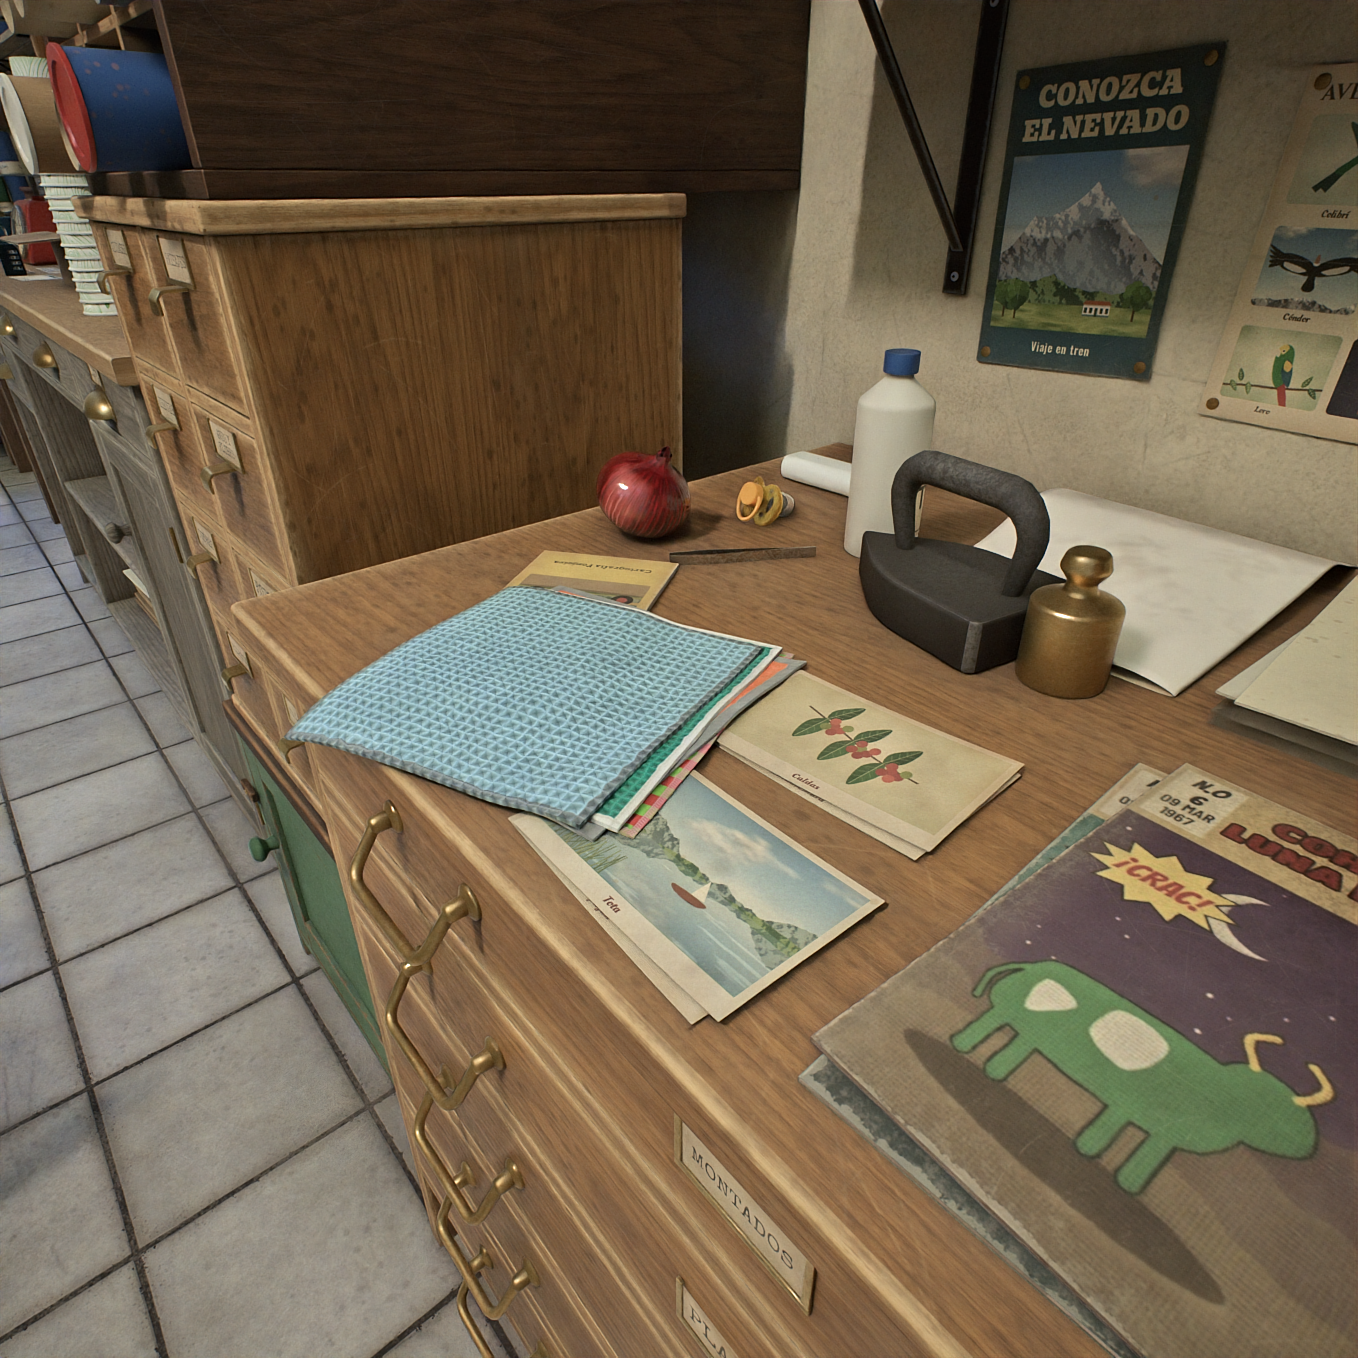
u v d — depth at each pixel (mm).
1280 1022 306
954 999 315
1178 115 665
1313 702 463
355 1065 1240
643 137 803
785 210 971
